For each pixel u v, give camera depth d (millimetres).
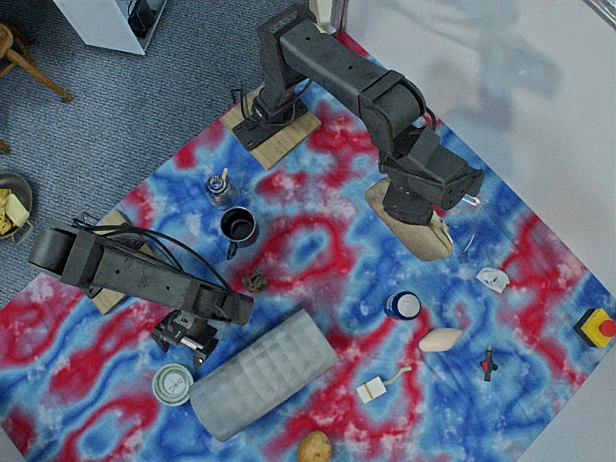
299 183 1052
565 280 1007
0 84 1959
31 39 2008
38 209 1835
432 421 944
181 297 693
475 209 1041
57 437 933
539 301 997
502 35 732
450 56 885
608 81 621
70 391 954
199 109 1926
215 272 798
